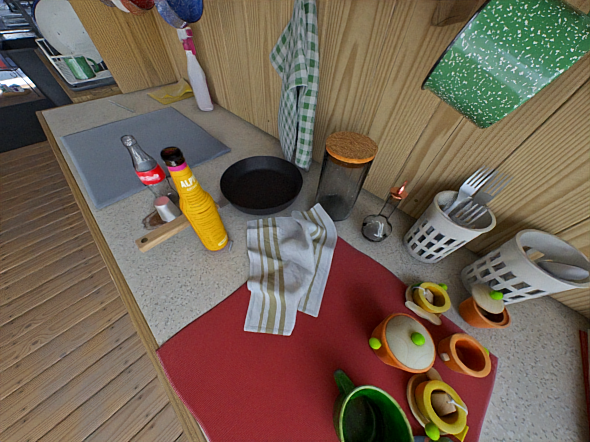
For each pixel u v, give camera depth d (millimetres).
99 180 537
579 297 351
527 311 365
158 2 440
